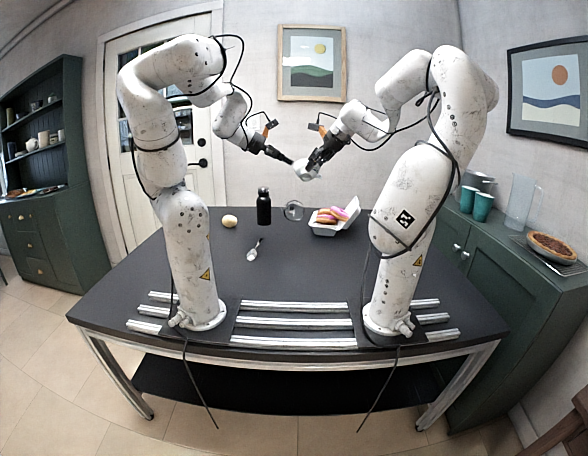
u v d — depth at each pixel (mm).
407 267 442
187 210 417
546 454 318
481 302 602
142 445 689
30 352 936
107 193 1630
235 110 668
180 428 815
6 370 720
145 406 799
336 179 1548
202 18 1124
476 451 575
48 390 762
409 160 317
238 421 889
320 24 1133
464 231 861
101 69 1219
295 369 534
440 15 993
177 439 760
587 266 431
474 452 574
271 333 556
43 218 1285
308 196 1604
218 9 1086
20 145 1412
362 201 1598
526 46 543
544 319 399
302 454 744
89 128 1423
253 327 569
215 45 386
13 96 1115
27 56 1048
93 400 824
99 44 1126
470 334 493
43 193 1255
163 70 326
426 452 660
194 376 876
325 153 787
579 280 375
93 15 1010
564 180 560
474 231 792
